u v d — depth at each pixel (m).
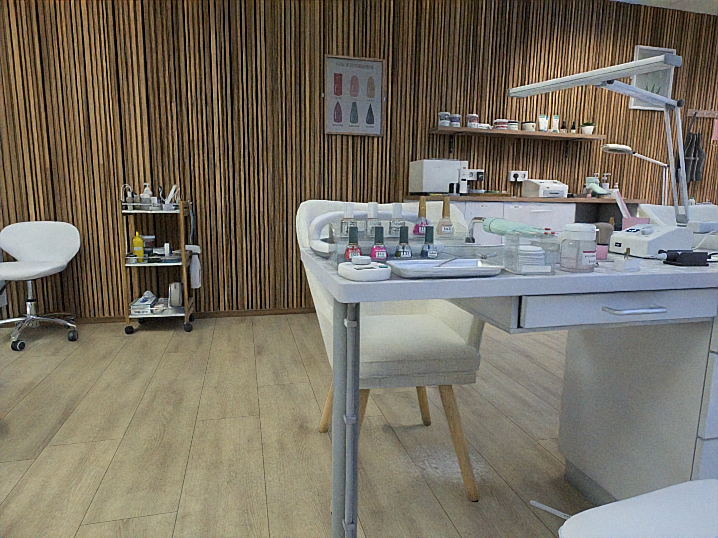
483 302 0.969
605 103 3.896
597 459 1.333
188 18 3.051
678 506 0.646
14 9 2.802
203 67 3.107
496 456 1.630
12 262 2.813
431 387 2.210
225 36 3.112
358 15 3.312
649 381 1.154
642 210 2.115
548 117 3.700
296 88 3.275
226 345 2.772
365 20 3.342
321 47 3.273
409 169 3.511
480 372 2.408
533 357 2.647
